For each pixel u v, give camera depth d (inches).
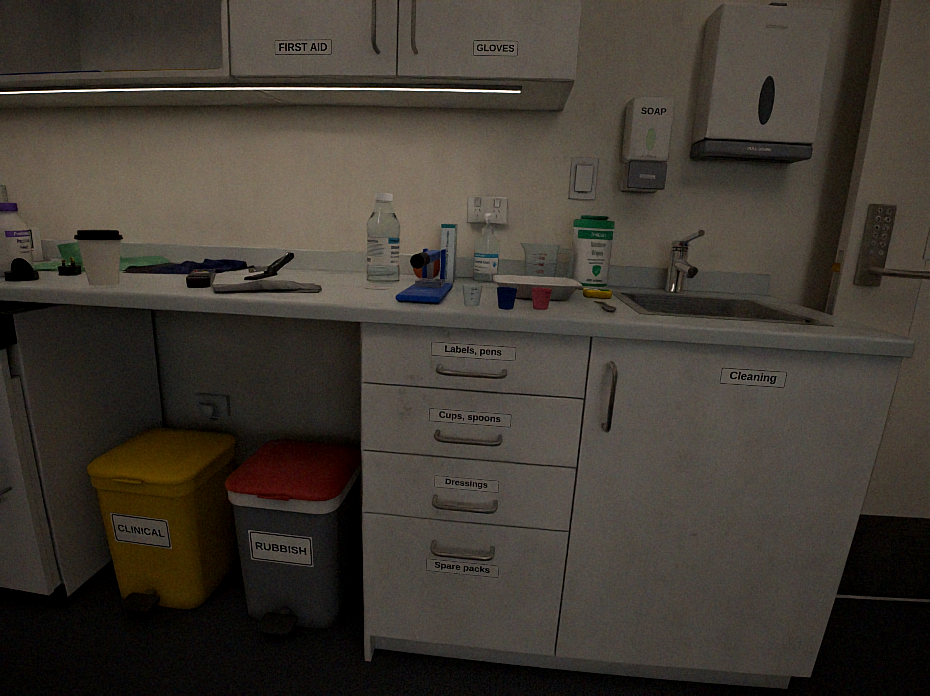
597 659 45.03
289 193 60.51
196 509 51.83
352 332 63.93
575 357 38.56
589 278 53.01
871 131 46.71
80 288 41.21
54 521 50.90
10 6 48.94
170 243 63.51
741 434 38.70
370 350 40.06
